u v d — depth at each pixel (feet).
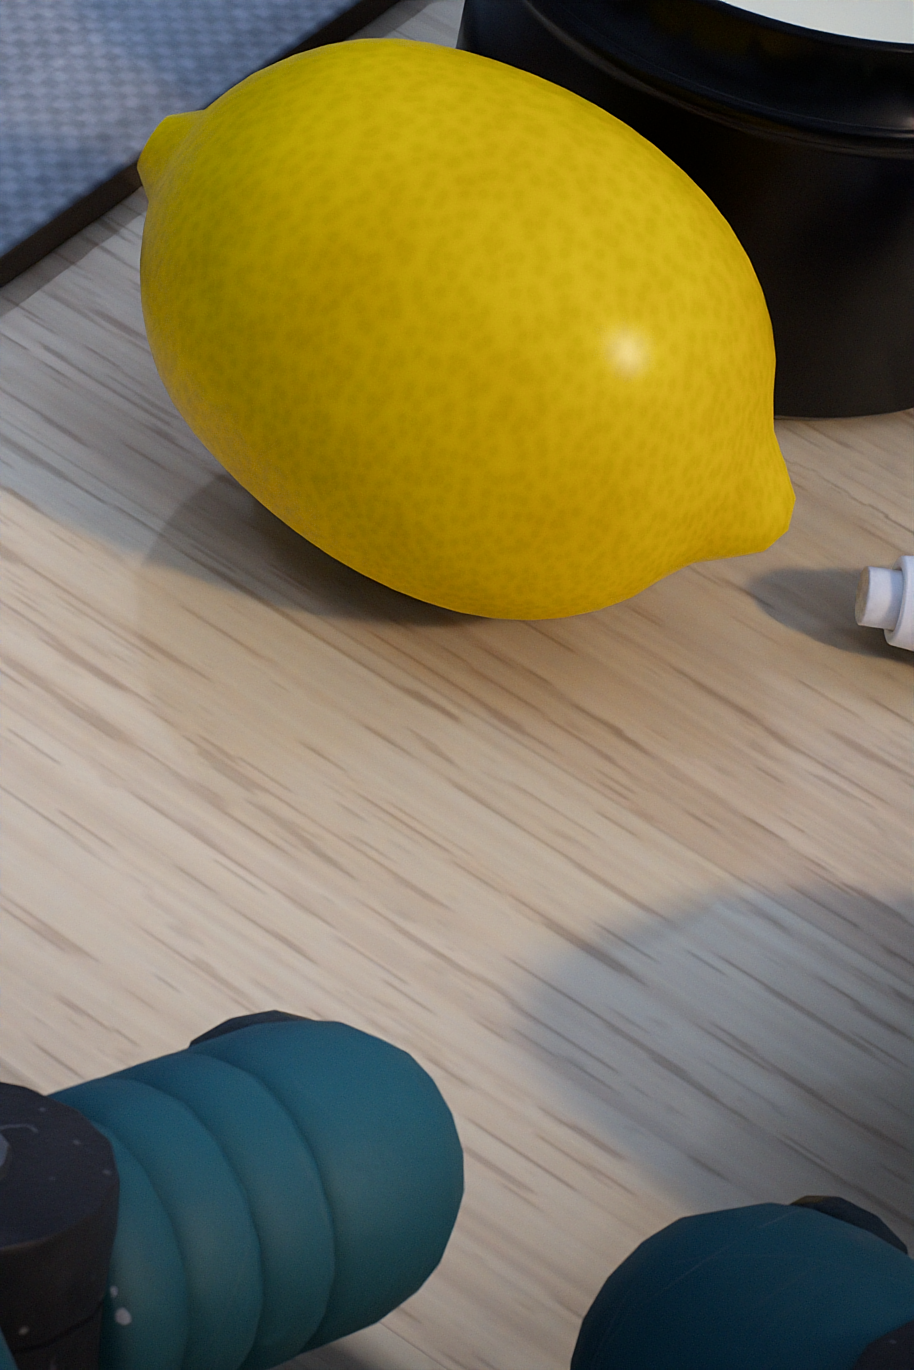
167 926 1.051
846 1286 0.513
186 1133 0.490
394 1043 1.026
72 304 1.277
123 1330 0.472
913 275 1.230
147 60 1.369
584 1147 1.004
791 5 1.226
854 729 1.155
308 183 1.080
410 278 1.064
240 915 1.058
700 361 1.078
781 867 1.101
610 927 1.073
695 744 1.140
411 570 1.106
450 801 1.106
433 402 1.064
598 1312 0.538
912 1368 0.488
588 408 1.063
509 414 1.061
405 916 1.066
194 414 1.124
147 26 1.387
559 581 1.096
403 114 1.088
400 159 1.077
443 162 1.076
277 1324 0.493
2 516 1.183
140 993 1.029
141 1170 0.483
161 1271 0.475
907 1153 1.015
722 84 1.182
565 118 1.102
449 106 1.092
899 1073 1.040
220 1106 0.497
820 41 1.162
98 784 1.093
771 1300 0.513
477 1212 0.981
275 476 1.108
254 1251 0.486
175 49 1.377
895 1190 1.004
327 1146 0.501
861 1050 1.045
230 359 1.094
